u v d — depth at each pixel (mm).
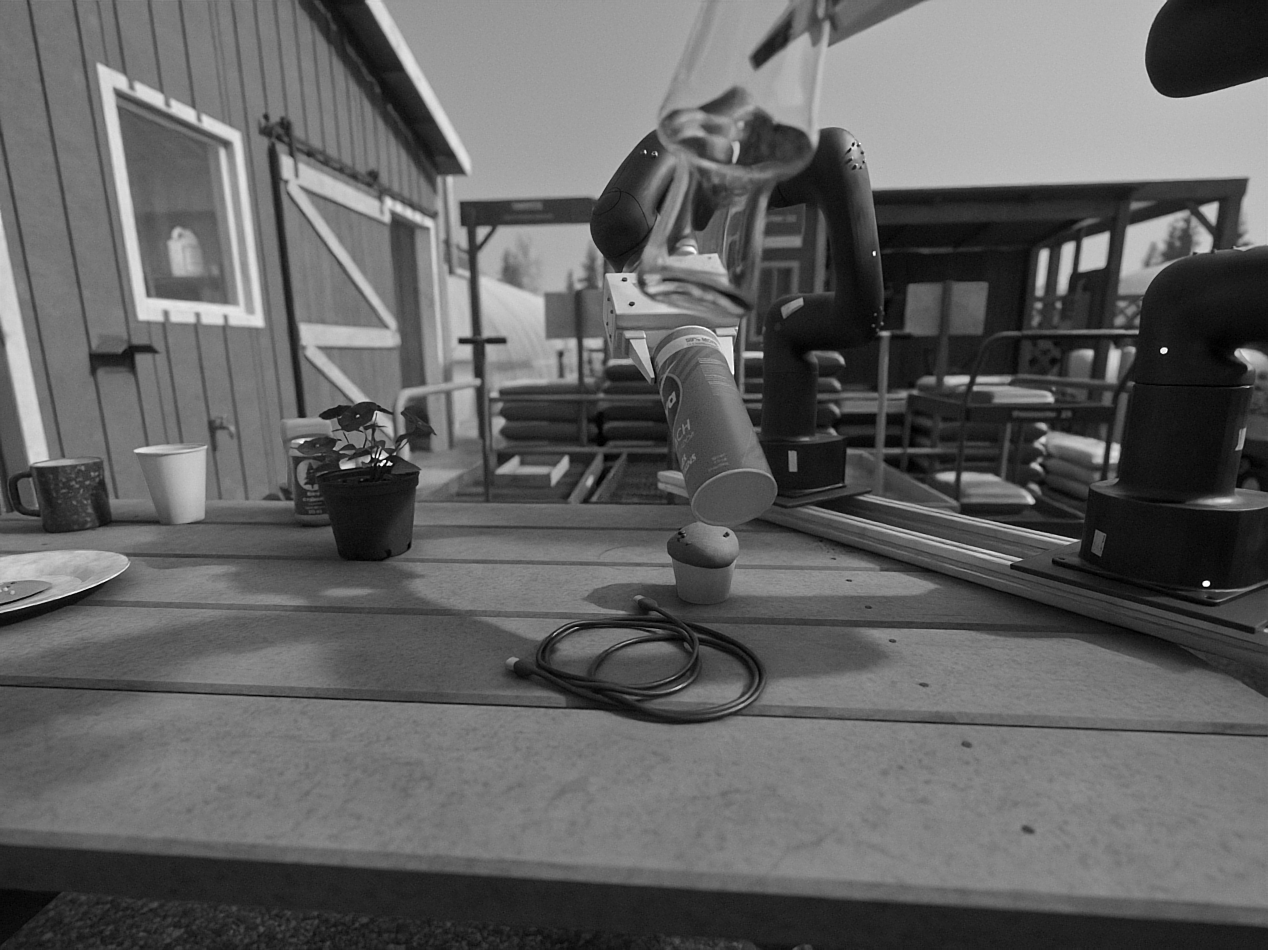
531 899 312
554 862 312
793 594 650
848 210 765
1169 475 551
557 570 728
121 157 2745
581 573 718
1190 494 545
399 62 4994
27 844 334
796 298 903
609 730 420
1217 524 526
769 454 930
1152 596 539
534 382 3714
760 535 857
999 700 451
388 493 751
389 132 5214
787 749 398
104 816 346
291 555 793
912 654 520
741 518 511
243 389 3528
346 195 4435
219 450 3333
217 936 1108
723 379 533
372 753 399
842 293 814
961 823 335
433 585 685
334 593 666
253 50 3586
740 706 438
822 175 755
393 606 630
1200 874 301
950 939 296
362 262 4701
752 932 305
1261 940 282
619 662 512
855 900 296
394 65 5027
